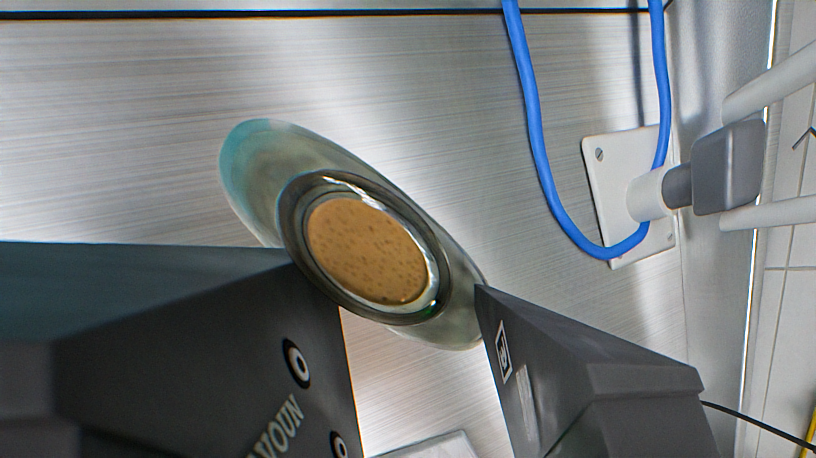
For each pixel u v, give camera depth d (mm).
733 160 141
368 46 128
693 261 265
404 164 150
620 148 196
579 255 221
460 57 143
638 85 190
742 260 225
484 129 160
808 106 172
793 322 252
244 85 116
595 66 174
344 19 121
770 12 143
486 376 226
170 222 121
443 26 136
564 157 187
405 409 205
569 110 177
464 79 147
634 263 251
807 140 181
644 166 210
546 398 54
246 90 117
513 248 195
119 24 99
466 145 159
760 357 301
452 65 143
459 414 228
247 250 53
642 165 209
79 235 112
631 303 269
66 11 94
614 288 251
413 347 190
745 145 140
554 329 53
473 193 170
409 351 190
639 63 185
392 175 149
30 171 102
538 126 166
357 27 124
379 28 127
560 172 189
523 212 188
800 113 177
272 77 119
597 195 203
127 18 101
